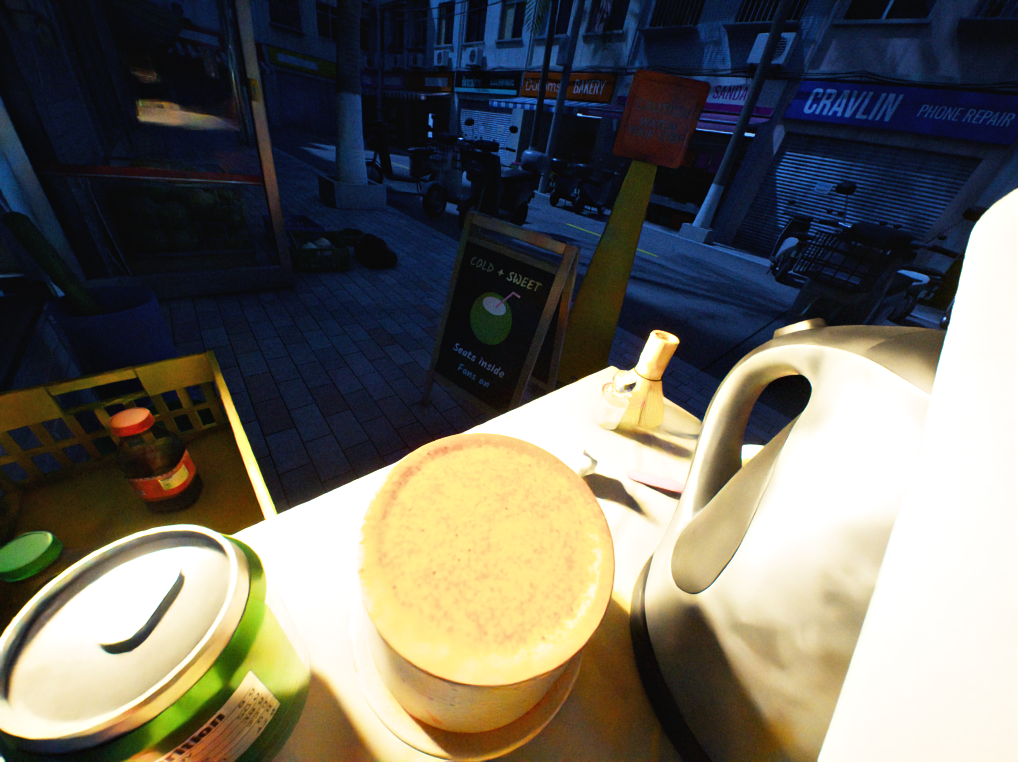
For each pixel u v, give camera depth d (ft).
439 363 4.462
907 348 0.390
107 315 2.621
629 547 0.874
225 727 0.334
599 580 0.460
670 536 0.731
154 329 2.971
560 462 0.628
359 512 0.819
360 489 0.871
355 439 4.028
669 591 0.612
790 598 0.416
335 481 3.517
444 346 4.362
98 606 0.310
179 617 0.317
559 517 0.536
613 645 0.681
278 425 3.981
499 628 0.395
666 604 0.614
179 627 0.311
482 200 13.397
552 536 0.506
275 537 0.734
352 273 8.247
